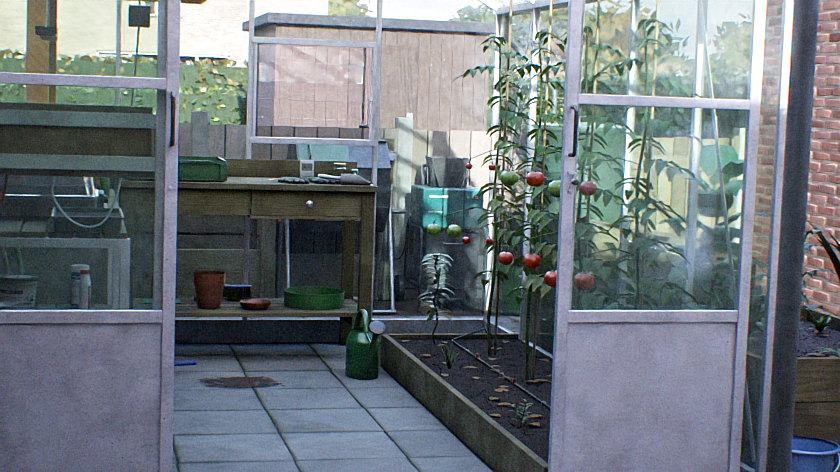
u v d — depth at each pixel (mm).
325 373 6591
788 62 4405
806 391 4806
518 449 4683
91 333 3968
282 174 7224
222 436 5311
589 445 4342
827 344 5438
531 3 6838
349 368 6495
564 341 4279
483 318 7495
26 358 3935
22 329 3925
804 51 2378
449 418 5556
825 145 8672
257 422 5558
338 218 6795
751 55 4336
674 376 4383
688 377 4394
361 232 6819
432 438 5398
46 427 3966
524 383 5867
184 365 6657
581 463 4341
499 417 5205
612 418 4350
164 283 3991
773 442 2445
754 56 4329
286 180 6811
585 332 4302
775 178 4437
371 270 6846
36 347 3938
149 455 4039
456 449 5242
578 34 4195
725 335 4409
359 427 5527
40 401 3955
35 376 3945
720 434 4438
